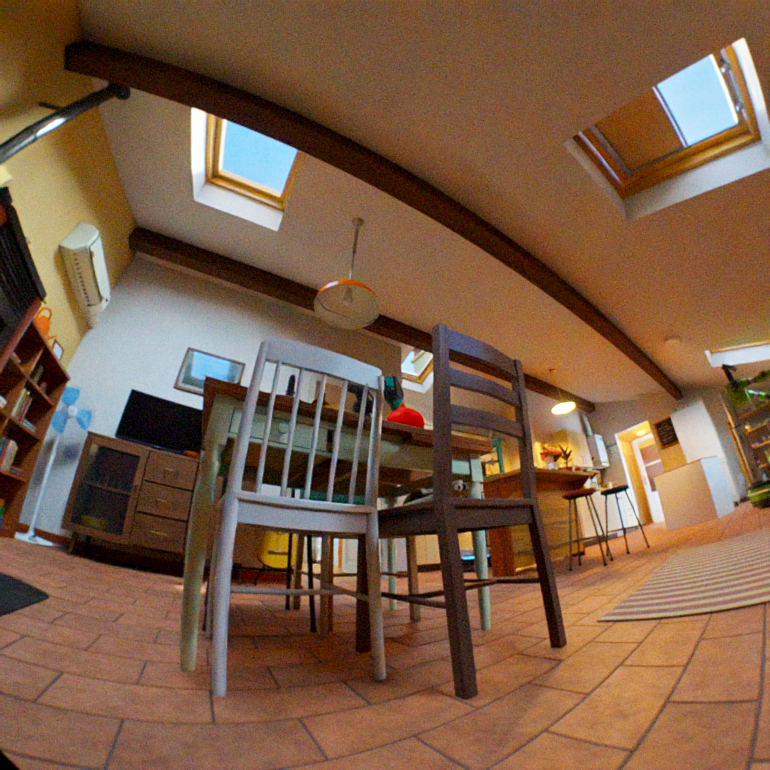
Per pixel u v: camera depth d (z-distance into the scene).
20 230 0.489
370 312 1.865
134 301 2.529
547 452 4.904
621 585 1.132
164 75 0.946
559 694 0.381
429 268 2.741
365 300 1.859
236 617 0.950
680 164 1.331
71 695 0.194
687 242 1.631
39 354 1.199
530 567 2.681
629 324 2.919
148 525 1.546
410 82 1.149
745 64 0.595
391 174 1.588
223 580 0.510
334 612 1.244
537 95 1.088
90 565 1.126
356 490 1.593
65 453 1.647
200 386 2.608
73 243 1.442
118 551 1.594
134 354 2.343
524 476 0.925
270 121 1.269
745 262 1.553
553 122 1.199
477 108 1.229
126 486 1.844
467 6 0.772
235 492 0.630
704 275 1.858
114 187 1.783
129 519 1.488
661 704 0.249
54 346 1.498
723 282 1.841
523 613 1.047
